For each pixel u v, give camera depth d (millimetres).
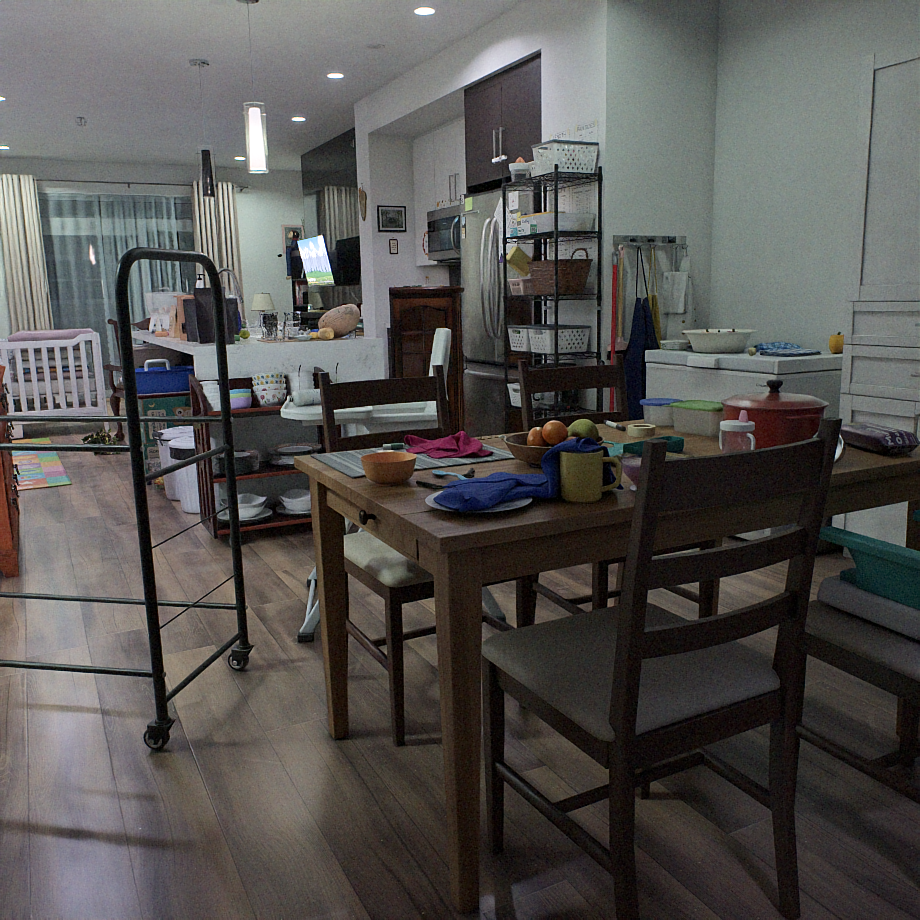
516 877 1687
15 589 3459
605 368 2834
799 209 4100
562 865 1719
